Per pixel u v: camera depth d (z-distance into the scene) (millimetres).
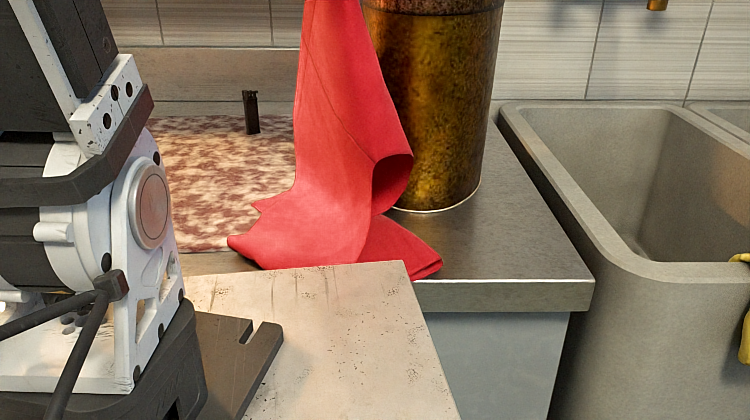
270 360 369
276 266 516
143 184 249
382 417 333
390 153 540
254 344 374
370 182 546
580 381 642
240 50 982
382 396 348
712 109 1039
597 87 1052
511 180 728
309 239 568
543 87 1050
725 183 866
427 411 337
